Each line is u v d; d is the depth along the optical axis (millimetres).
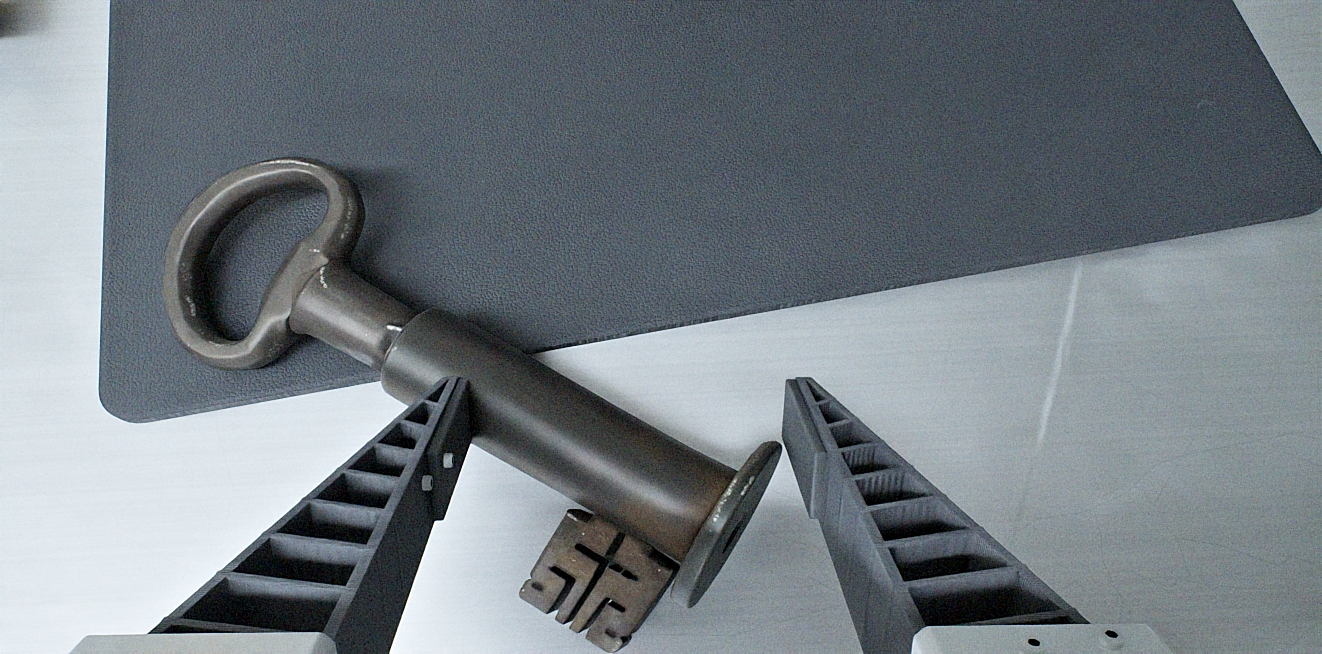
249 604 116
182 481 203
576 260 217
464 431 177
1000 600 120
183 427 208
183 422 208
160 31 247
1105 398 205
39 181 234
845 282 213
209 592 113
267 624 117
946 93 233
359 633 114
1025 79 234
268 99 237
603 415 179
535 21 245
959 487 198
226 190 210
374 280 216
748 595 191
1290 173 222
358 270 218
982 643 101
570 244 219
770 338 213
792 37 241
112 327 213
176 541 198
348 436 206
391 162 229
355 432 206
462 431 175
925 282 216
